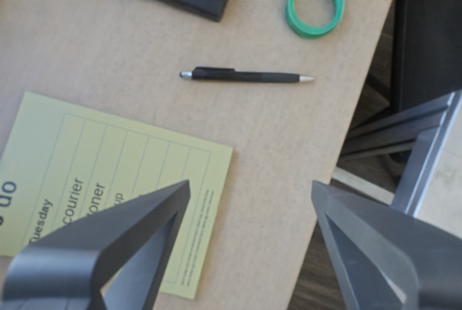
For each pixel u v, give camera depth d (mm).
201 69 313
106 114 299
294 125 322
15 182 288
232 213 310
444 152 314
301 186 317
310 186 318
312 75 327
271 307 305
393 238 80
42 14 311
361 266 109
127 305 101
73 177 292
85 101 308
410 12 651
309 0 334
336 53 331
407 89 634
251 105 320
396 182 1093
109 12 316
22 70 306
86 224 89
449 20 651
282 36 328
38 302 70
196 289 301
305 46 329
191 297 292
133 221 92
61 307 69
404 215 95
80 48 311
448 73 633
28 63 306
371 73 1016
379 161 1095
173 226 126
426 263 69
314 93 326
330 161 321
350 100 328
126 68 313
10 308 70
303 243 313
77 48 311
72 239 79
